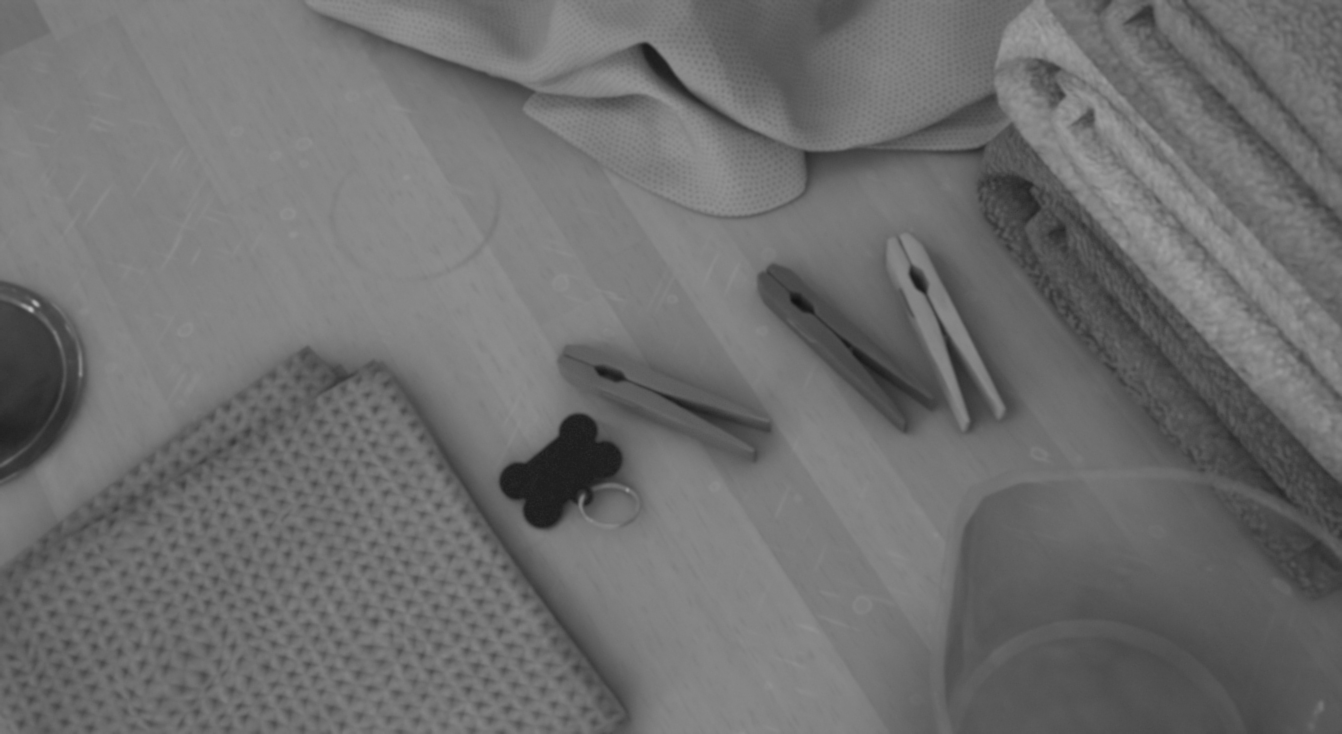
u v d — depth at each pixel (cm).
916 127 59.0
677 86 59.3
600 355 56.4
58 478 57.0
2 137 62.6
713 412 55.9
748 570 54.2
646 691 52.8
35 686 52.7
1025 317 57.1
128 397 58.0
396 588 53.5
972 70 59.3
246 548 54.3
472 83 62.2
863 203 59.2
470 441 56.6
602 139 60.8
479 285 58.9
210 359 58.4
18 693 52.5
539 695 51.6
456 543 53.9
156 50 63.7
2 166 62.1
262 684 52.5
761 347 57.3
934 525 54.4
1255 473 52.2
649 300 58.2
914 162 59.7
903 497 54.8
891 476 55.1
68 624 53.6
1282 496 51.7
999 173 57.5
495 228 59.7
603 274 58.7
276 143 61.7
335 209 60.5
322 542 54.2
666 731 52.3
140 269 60.0
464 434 56.7
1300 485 49.8
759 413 55.2
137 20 64.3
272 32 63.7
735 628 53.4
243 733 51.9
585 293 58.5
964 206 58.9
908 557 54.0
